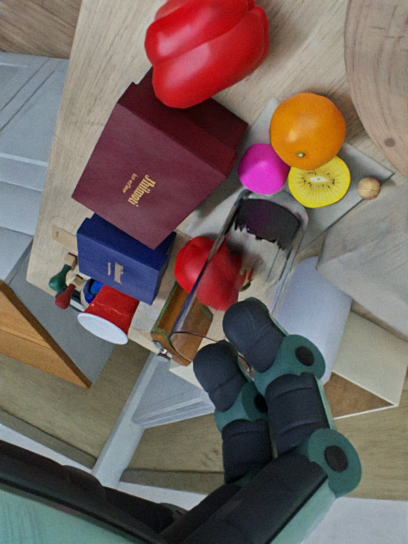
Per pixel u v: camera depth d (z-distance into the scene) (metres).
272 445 0.115
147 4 0.382
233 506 0.084
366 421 0.818
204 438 1.461
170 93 0.349
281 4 0.341
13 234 1.145
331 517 0.759
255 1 0.346
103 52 0.440
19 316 1.180
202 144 0.410
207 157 0.408
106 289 0.729
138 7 0.387
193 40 0.317
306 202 0.432
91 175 0.484
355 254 0.539
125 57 0.436
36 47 1.543
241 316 0.116
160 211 0.490
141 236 0.545
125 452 2.112
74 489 0.063
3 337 1.448
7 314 1.211
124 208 0.511
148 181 0.457
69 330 1.373
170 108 0.407
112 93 0.480
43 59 1.548
